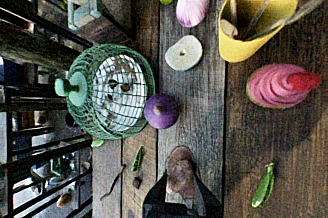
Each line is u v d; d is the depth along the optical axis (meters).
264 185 0.158
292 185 0.156
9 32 0.226
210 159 0.203
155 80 0.244
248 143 0.178
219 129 0.196
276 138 0.163
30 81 1.032
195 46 0.201
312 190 0.148
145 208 0.137
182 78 0.225
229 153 0.190
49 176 2.265
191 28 0.215
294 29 0.153
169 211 0.126
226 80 0.198
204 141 0.207
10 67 1.020
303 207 0.151
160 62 0.246
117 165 0.310
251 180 0.177
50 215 2.481
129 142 0.290
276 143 0.163
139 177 0.276
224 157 0.201
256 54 0.172
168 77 0.238
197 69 0.211
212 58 0.199
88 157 1.816
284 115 0.159
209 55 0.202
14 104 0.848
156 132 0.254
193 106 0.215
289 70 0.111
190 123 0.218
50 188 2.466
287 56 0.157
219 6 0.194
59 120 2.243
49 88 1.073
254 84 0.142
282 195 0.161
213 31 0.198
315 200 0.146
